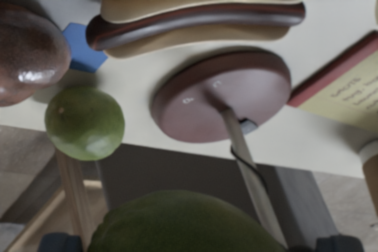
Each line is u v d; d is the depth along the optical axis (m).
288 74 0.675
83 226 1.973
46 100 0.659
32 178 2.317
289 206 1.484
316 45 0.669
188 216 0.220
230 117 0.677
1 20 0.533
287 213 1.472
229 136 0.672
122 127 0.633
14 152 2.188
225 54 0.651
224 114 0.681
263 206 0.628
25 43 0.529
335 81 0.707
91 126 0.612
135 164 1.685
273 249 0.223
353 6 0.636
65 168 2.075
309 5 0.624
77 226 1.984
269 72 0.657
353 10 0.640
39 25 0.547
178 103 0.667
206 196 0.233
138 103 0.688
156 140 0.742
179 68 0.658
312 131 0.784
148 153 1.679
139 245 0.217
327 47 0.674
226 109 0.682
